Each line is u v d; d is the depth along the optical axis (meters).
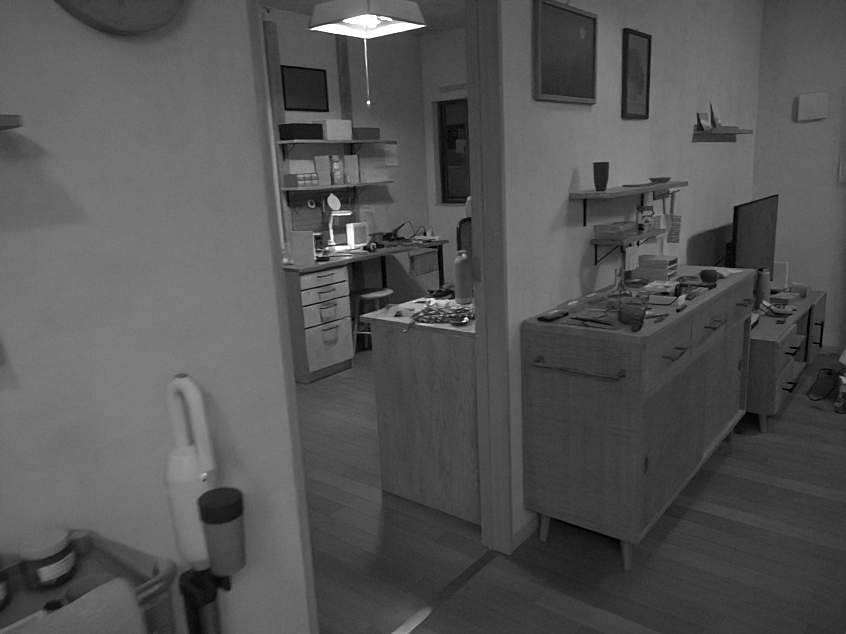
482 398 2.177
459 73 5.531
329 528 2.465
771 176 4.234
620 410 1.983
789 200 4.199
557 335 2.066
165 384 1.185
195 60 1.166
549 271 2.269
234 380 1.300
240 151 1.257
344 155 5.139
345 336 4.327
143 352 1.146
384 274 5.500
